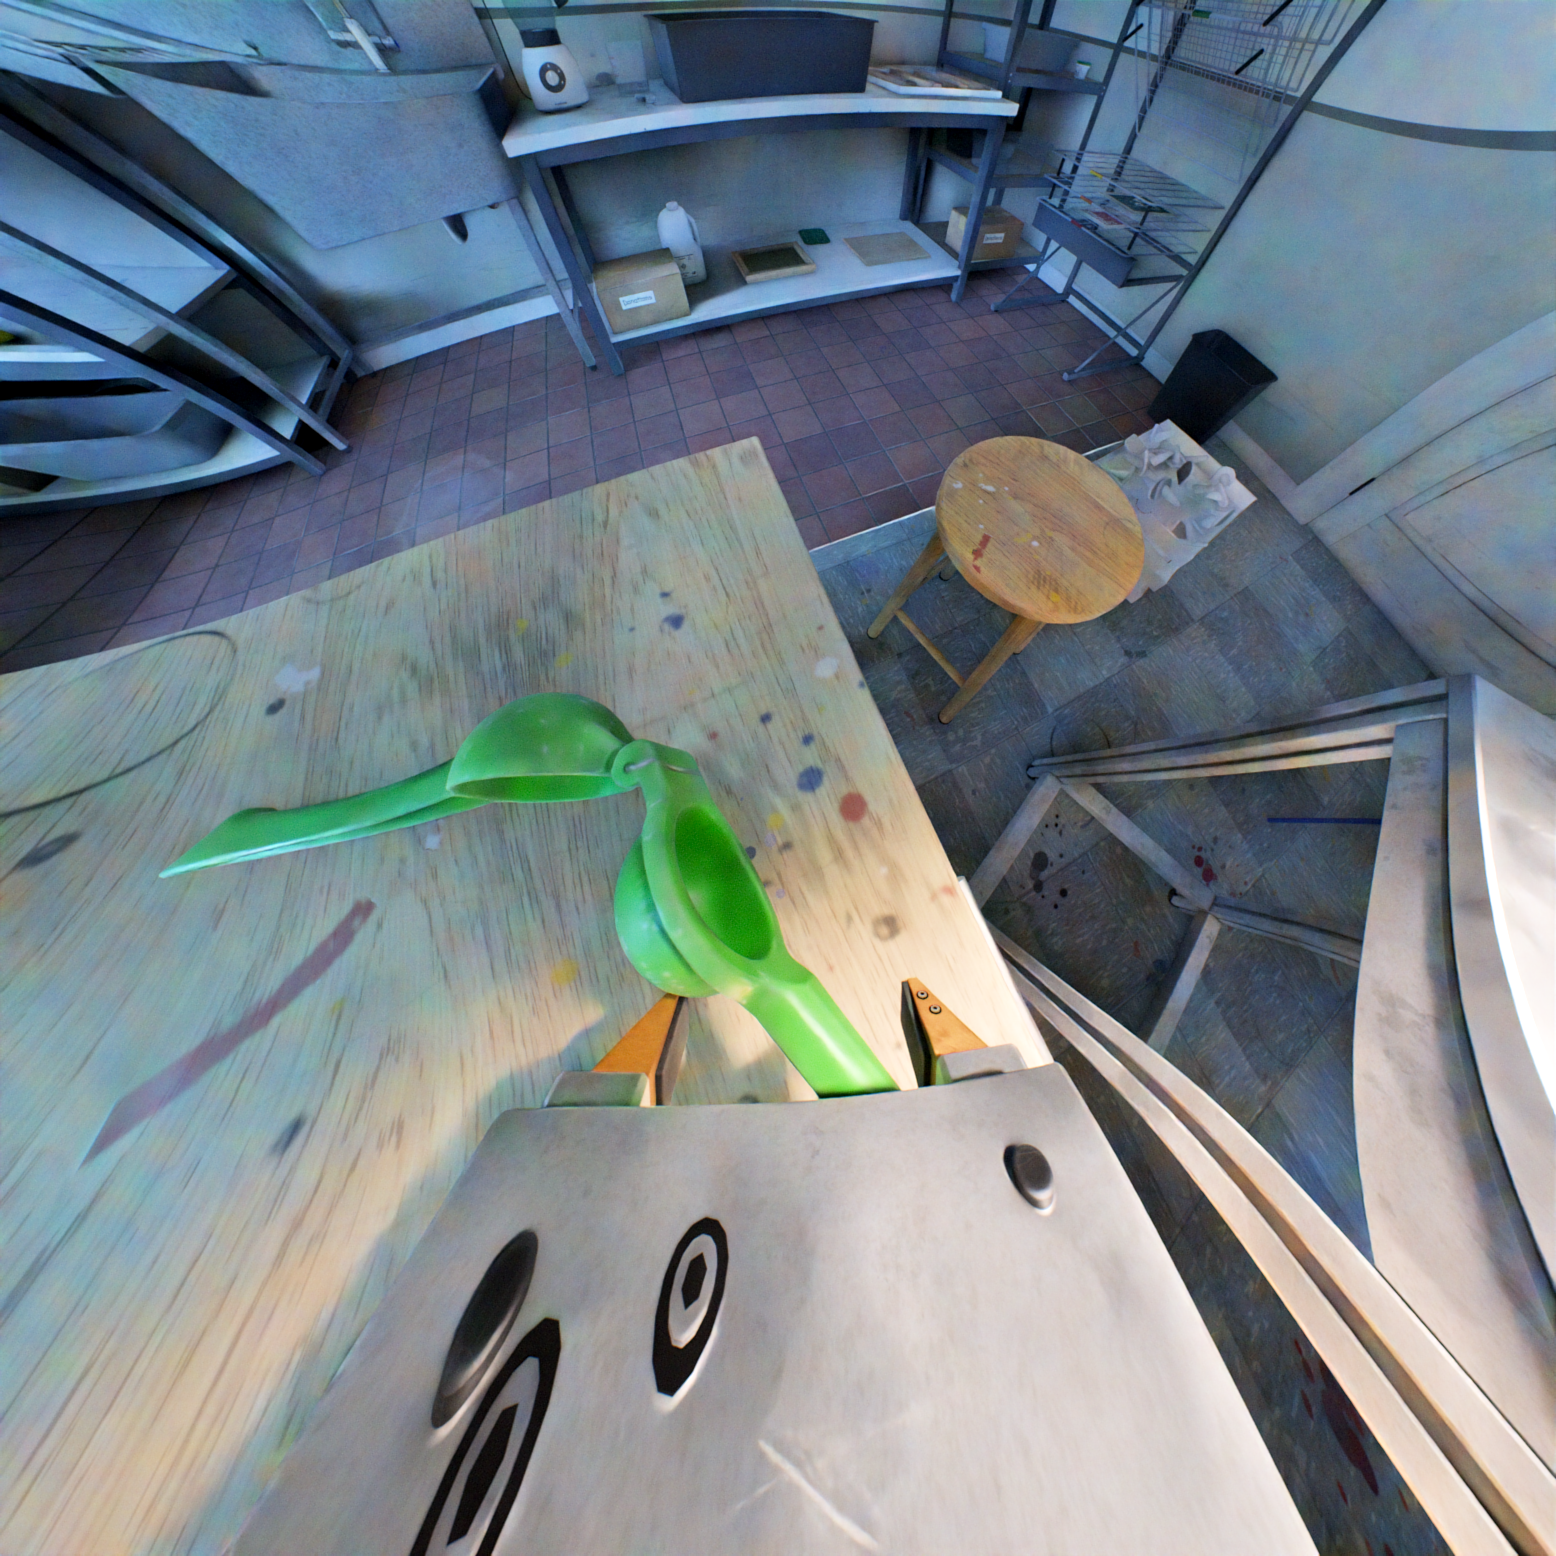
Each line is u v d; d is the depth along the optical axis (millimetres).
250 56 859
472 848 169
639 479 281
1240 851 871
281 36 880
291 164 751
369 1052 129
